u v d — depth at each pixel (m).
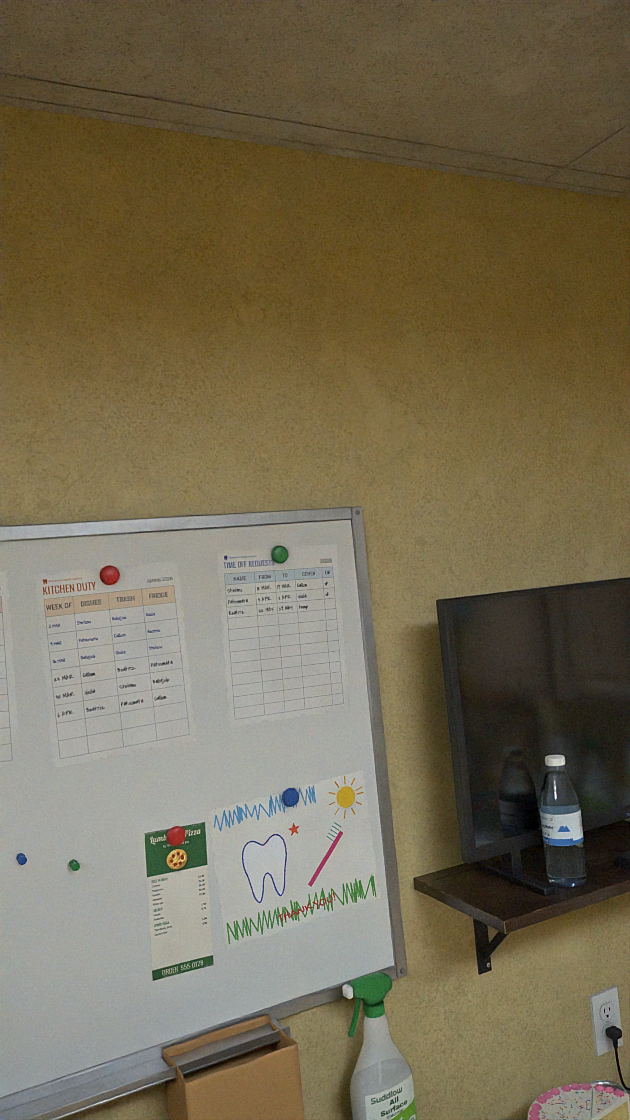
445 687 1.442
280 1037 1.311
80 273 1.340
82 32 1.164
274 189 1.501
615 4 1.213
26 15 1.119
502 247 1.719
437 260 1.646
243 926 1.368
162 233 1.404
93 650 1.294
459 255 1.670
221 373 1.433
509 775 1.465
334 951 1.435
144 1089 1.298
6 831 1.223
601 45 1.308
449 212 1.667
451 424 1.634
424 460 1.601
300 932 1.411
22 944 1.223
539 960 1.639
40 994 1.229
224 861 1.362
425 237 1.637
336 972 1.434
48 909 1.241
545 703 1.510
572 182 1.778
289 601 1.442
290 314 1.498
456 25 1.226
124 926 1.287
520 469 1.700
